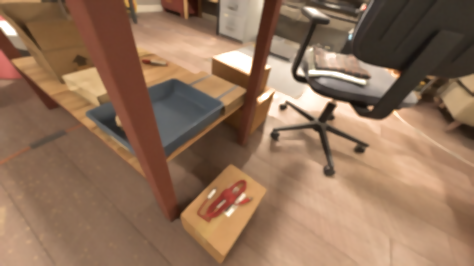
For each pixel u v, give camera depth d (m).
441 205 0.873
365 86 0.674
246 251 0.602
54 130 0.855
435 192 0.930
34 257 0.512
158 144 0.368
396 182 0.940
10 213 0.581
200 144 0.930
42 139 0.806
